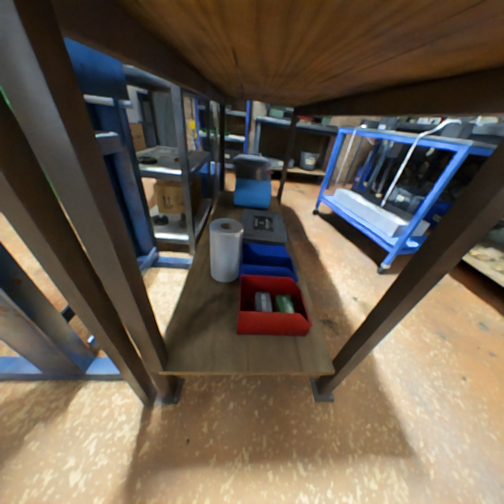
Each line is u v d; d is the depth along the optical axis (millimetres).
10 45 141
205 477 474
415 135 1002
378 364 767
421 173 2200
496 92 242
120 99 609
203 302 667
